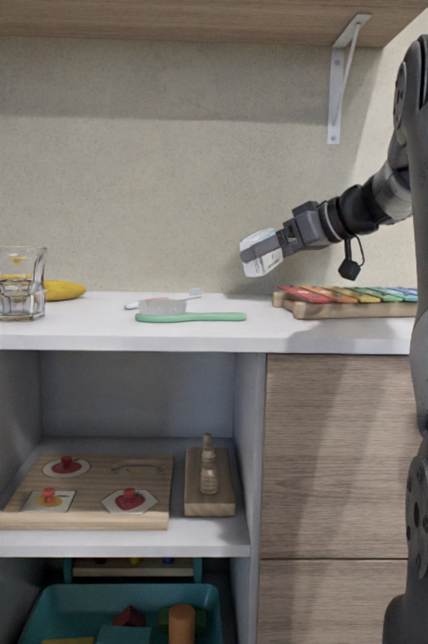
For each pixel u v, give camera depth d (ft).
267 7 2.658
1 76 3.190
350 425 2.217
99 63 3.194
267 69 3.227
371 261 3.431
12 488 2.810
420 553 1.013
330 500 2.268
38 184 3.295
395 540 2.306
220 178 3.321
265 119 3.273
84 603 3.266
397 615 1.123
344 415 2.209
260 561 2.305
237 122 3.271
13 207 3.312
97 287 3.406
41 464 2.988
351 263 2.793
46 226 3.336
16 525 2.427
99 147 3.271
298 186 3.343
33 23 2.939
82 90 3.215
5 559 2.825
